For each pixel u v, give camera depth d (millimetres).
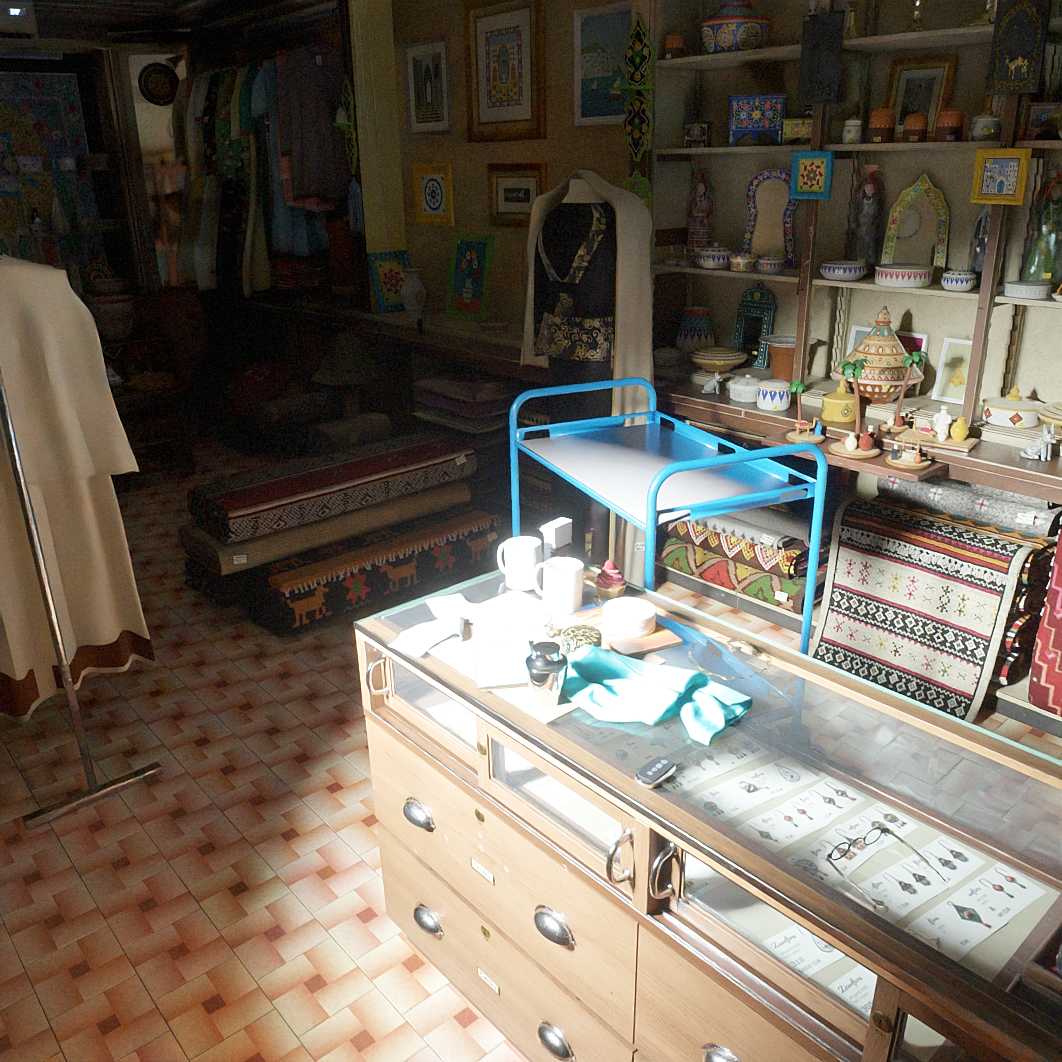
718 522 3641
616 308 3285
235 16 5905
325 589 3589
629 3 3939
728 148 3461
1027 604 2925
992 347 3183
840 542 3250
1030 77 2591
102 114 6657
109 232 6971
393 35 5253
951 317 3265
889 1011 1063
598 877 1439
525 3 4399
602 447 2853
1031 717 2925
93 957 2133
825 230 3547
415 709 1833
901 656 3125
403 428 5367
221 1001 2015
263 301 6549
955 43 2963
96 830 2556
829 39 3012
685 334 3987
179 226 6571
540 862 1551
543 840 1528
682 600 3851
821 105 3107
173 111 6371
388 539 3836
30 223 6576
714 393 3655
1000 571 2837
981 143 2780
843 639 3282
